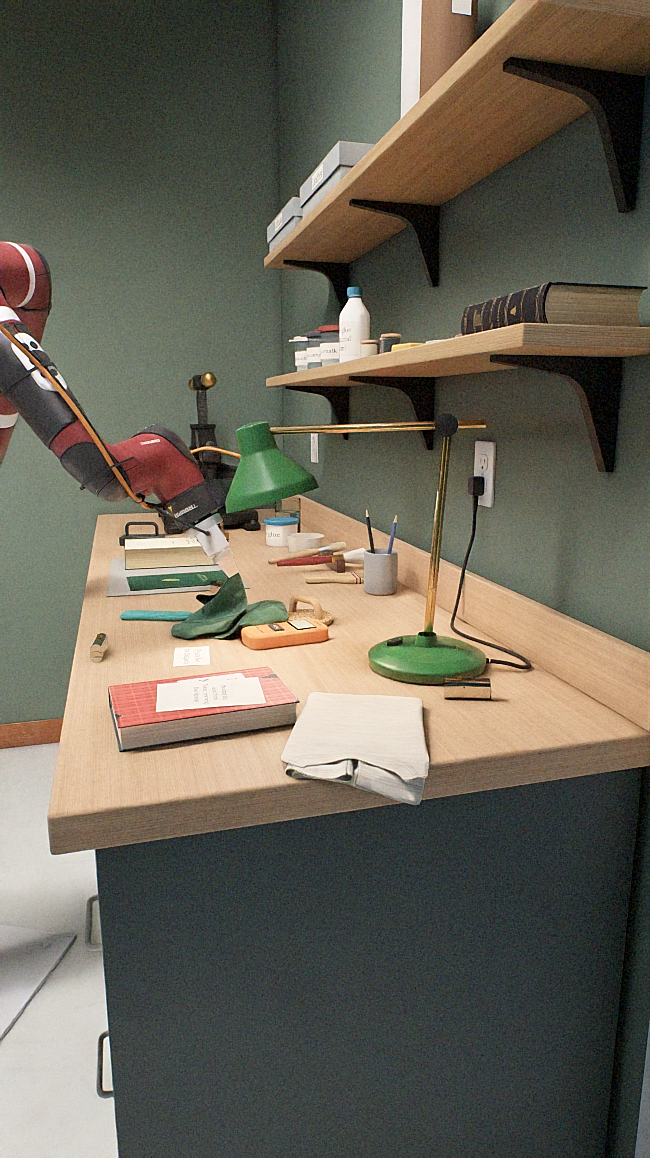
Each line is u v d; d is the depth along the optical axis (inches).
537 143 43.12
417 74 47.45
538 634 44.03
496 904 35.66
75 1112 54.35
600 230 38.35
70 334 103.71
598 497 39.82
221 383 110.71
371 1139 36.57
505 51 32.11
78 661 45.08
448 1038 36.58
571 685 41.17
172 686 37.39
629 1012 39.85
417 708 36.50
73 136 98.83
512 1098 38.63
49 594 110.21
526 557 47.31
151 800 29.02
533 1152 39.89
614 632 39.18
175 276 105.89
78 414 44.18
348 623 53.19
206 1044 32.80
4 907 76.80
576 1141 40.63
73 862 84.47
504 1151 39.27
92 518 109.65
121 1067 31.86
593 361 36.78
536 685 41.17
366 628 51.97
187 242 105.39
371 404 74.20
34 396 44.32
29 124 97.18
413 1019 35.72
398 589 63.36
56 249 101.05
